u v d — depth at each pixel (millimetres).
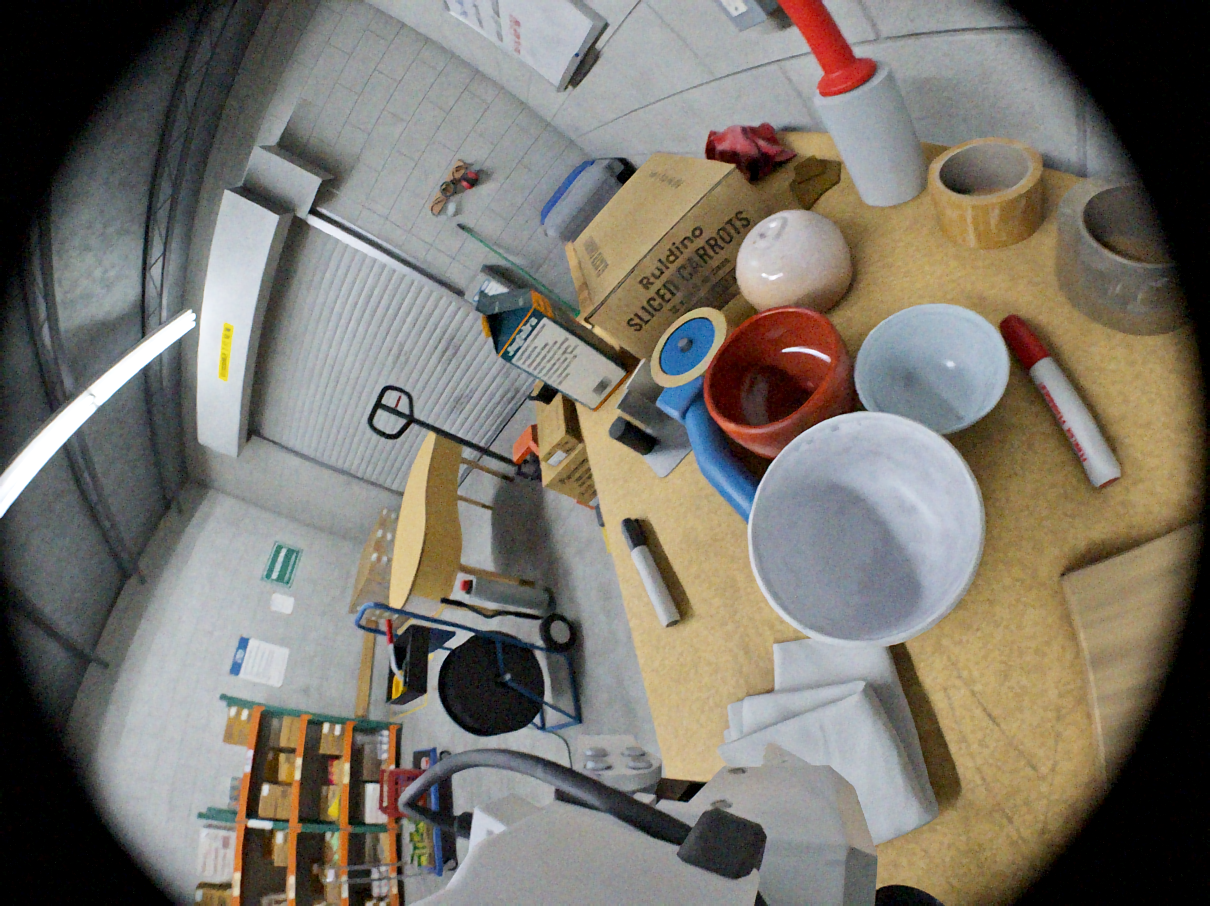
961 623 146
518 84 1423
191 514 3017
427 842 1555
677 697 273
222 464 3200
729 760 195
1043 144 131
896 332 202
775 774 61
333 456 3478
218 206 1629
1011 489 146
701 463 307
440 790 2029
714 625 279
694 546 328
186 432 2781
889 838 107
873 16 165
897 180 236
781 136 449
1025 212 139
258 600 3150
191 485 3178
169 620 2254
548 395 1798
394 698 1121
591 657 1537
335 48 1229
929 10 119
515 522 2617
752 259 302
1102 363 107
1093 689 70
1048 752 78
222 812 1543
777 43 293
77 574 1303
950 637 148
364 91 1491
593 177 1527
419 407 3288
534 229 2452
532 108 1824
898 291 244
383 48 1329
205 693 2151
